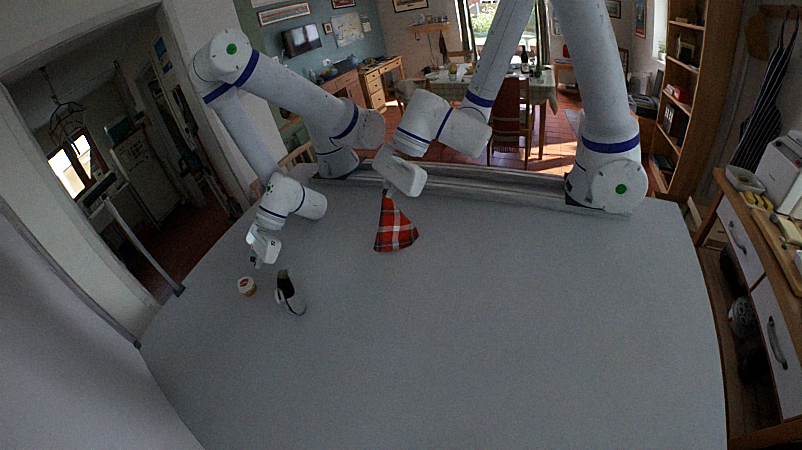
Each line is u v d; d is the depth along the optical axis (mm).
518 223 876
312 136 1122
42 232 485
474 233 881
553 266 725
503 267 762
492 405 498
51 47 345
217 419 525
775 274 322
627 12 2487
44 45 314
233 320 781
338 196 1189
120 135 2384
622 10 2512
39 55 313
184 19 887
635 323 530
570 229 809
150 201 2911
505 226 877
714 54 847
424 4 3854
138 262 2648
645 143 2176
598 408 421
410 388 563
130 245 2725
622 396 418
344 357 646
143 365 627
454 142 701
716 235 987
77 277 653
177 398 566
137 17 688
